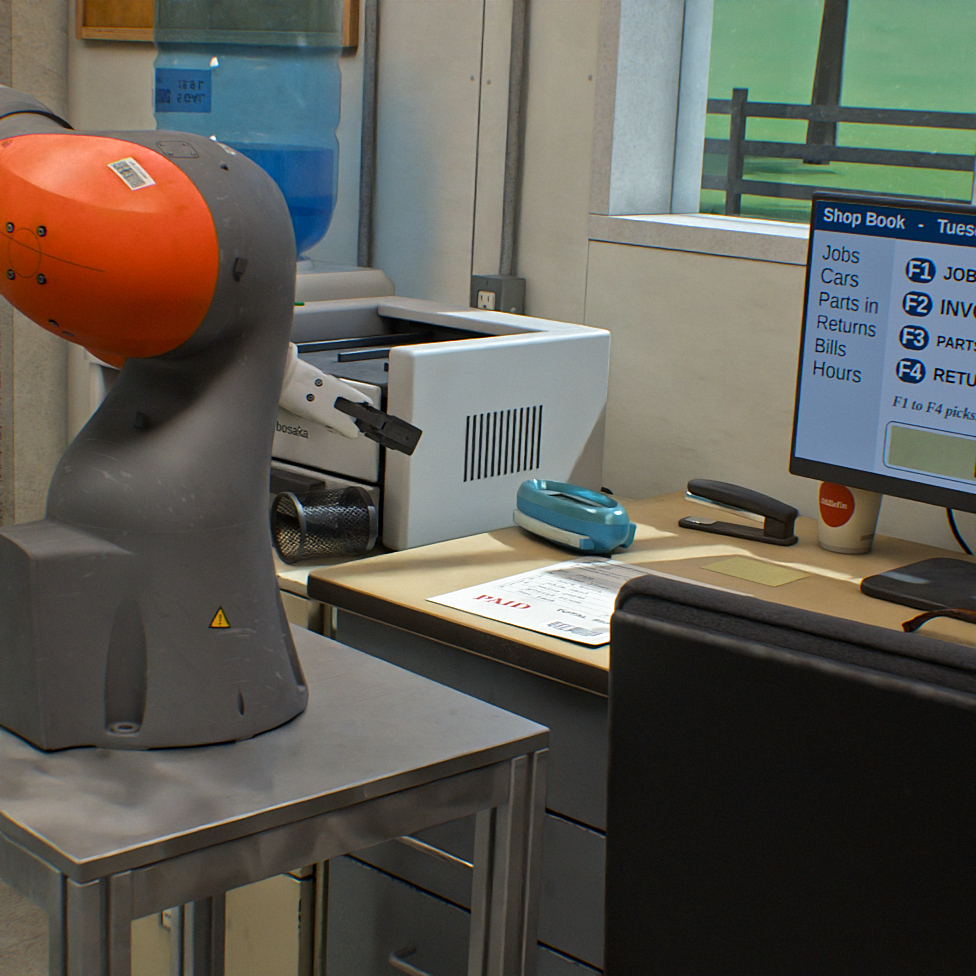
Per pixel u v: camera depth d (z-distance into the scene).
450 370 2.111
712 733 1.320
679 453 2.478
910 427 1.972
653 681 1.342
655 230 2.452
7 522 3.393
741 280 2.373
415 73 2.722
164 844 1.185
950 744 1.205
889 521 2.269
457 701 1.473
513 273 2.640
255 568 1.388
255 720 1.371
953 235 1.907
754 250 2.348
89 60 3.264
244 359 1.376
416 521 2.115
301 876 2.061
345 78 2.824
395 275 2.805
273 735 1.377
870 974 1.286
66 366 3.427
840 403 2.030
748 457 2.401
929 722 1.211
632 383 2.517
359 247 2.819
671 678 1.331
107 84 3.237
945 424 1.942
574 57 2.513
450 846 1.853
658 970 1.403
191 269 1.286
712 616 1.331
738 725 1.305
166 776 1.286
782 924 1.322
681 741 1.339
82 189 1.260
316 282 2.567
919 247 1.937
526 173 2.599
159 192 1.275
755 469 2.396
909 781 1.231
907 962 1.265
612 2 2.451
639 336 2.499
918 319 1.949
